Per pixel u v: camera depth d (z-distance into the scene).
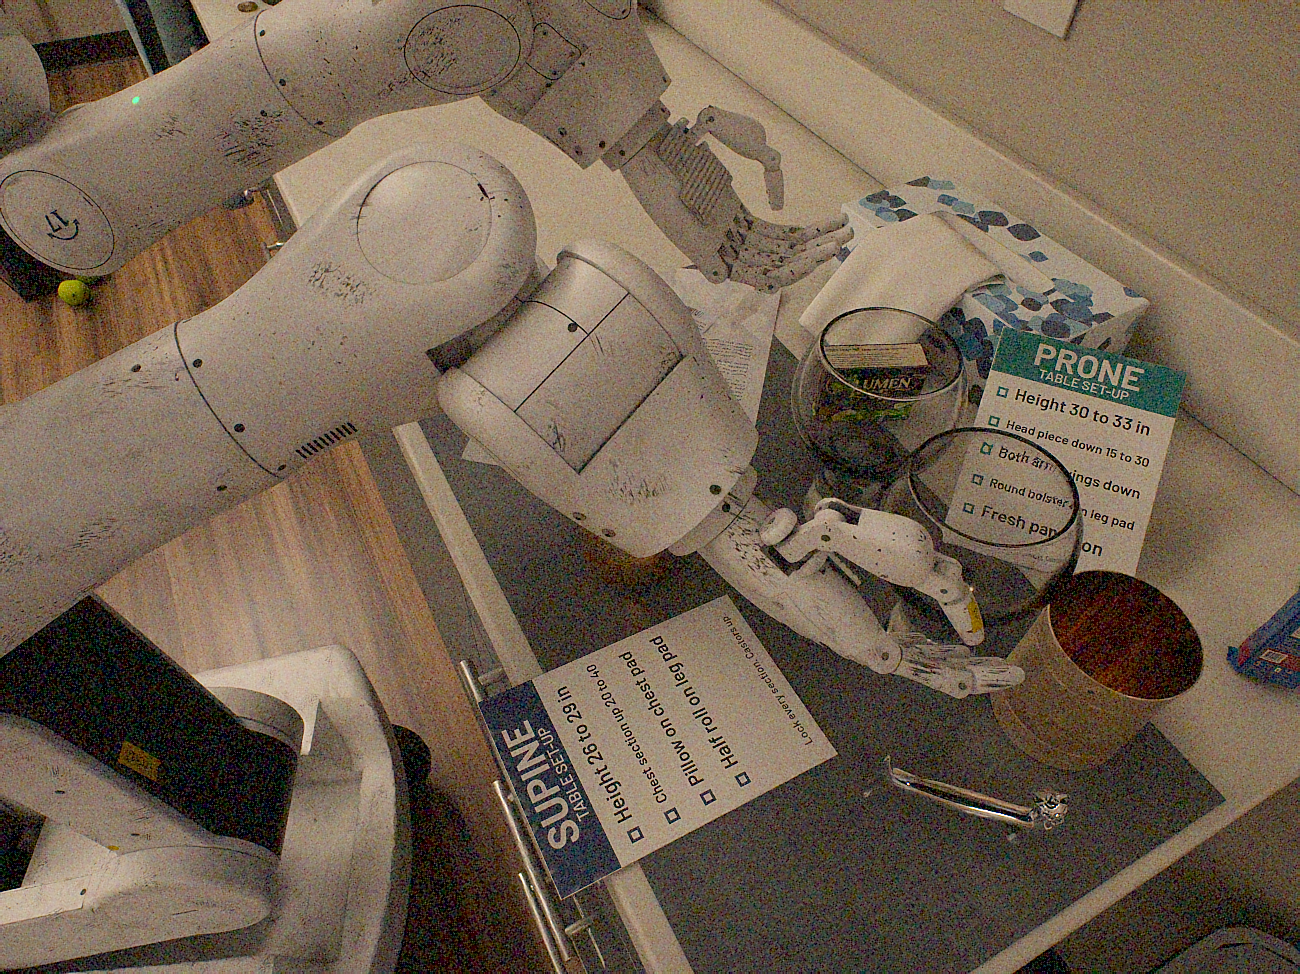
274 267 0.351
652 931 0.450
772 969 0.438
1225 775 0.511
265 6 1.254
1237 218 0.647
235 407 0.347
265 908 0.844
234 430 0.350
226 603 1.655
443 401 0.352
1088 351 0.627
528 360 0.341
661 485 0.357
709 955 0.442
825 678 0.547
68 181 0.550
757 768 0.506
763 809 0.492
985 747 0.519
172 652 1.583
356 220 0.345
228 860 0.809
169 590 1.672
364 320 0.337
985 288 0.683
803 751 0.513
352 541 1.758
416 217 0.344
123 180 0.551
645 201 0.572
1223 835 0.858
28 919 0.814
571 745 0.514
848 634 0.380
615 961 0.776
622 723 0.523
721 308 0.797
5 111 0.559
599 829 0.481
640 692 0.537
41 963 0.909
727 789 0.497
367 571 1.709
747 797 0.495
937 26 0.834
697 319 0.785
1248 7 0.593
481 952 1.264
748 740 0.517
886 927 0.452
